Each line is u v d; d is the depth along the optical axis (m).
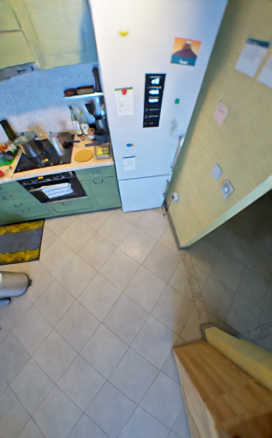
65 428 0.911
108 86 0.616
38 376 1.090
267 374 0.543
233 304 1.409
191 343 1.244
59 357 1.182
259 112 0.468
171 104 0.742
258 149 0.517
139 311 1.394
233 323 1.322
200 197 1.050
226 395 0.576
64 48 0.596
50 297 1.438
